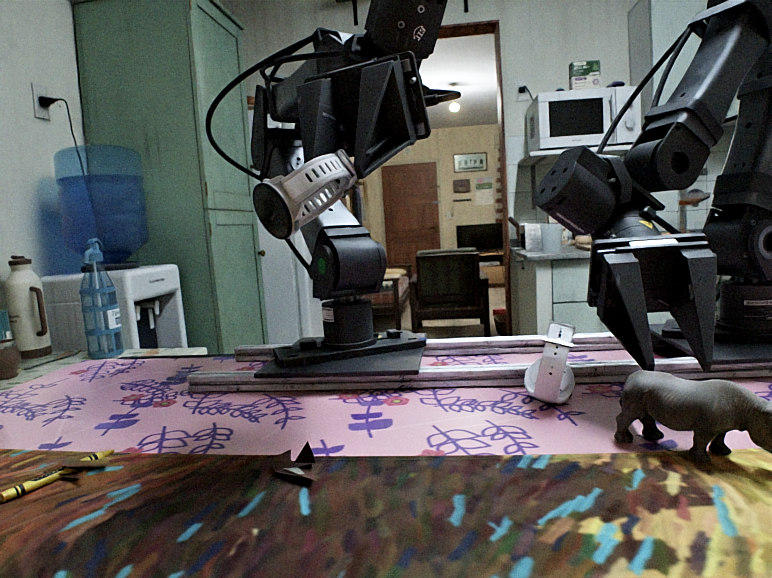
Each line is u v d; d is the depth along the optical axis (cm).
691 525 27.8
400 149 39.7
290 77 63.7
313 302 237.5
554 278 215.6
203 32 179.6
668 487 32.1
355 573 26.3
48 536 30.8
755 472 32.7
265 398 56.6
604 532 28.0
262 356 73.6
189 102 173.6
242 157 211.7
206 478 38.0
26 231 154.3
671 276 45.1
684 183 51.0
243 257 208.7
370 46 50.2
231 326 194.2
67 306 152.1
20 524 32.3
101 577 26.7
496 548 27.5
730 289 56.9
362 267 59.9
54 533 31.1
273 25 276.8
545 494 32.7
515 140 267.3
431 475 36.4
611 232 49.6
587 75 227.2
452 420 46.7
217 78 190.3
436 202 825.5
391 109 39.9
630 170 54.3
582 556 26.2
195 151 175.8
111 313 136.2
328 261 58.9
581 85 228.1
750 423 32.4
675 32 221.2
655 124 53.8
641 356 41.7
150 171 179.2
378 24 45.3
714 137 50.7
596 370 53.6
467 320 545.6
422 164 820.3
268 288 231.9
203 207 178.5
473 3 260.9
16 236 150.3
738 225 53.9
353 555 27.8
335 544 28.9
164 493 36.0
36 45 159.1
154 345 178.2
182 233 180.7
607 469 35.2
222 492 35.7
